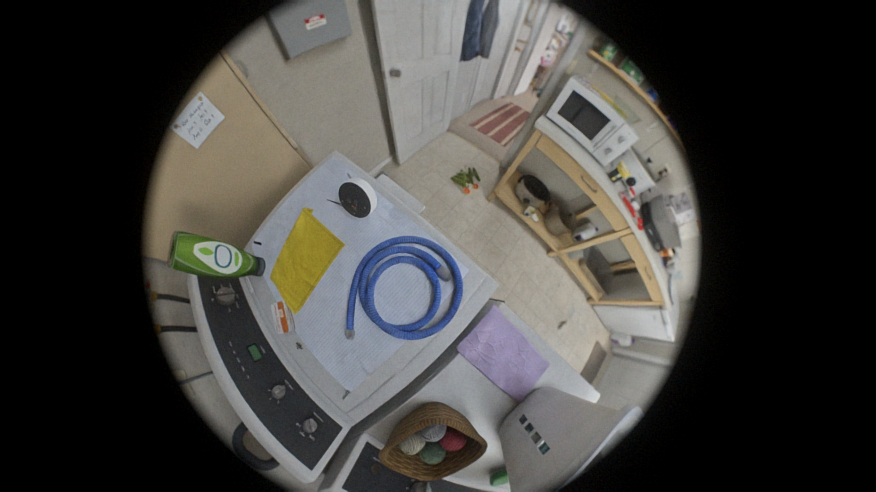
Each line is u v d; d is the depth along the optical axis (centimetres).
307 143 74.4
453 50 70.0
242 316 24.5
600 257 102.3
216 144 15.4
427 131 139.2
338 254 31.9
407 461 16.1
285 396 18.9
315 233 33.1
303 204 35.4
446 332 30.3
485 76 143.4
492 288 32.7
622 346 81.5
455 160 154.0
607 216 56.2
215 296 20.3
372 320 27.1
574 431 8.5
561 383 24.8
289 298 28.5
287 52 24.0
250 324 25.2
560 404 15.9
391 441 17.0
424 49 58.9
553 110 49.2
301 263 31.2
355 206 30.1
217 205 23.6
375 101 86.5
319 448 13.4
